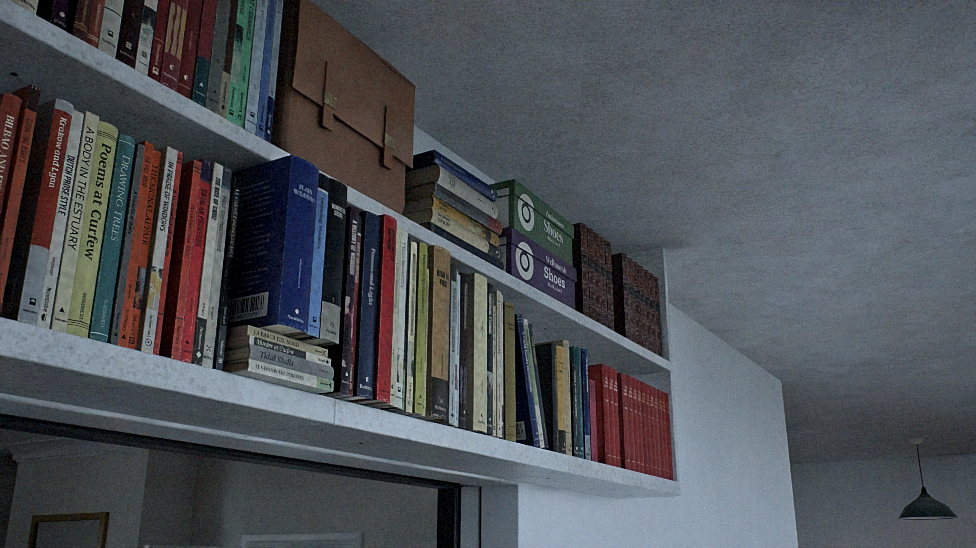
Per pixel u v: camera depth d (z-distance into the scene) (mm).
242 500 5675
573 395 1854
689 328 3159
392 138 1429
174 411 1104
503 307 1662
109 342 926
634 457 2081
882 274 2719
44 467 6190
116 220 957
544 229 1882
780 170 2020
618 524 2367
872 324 3264
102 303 926
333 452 1450
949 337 3440
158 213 1005
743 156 1953
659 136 1864
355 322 1221
